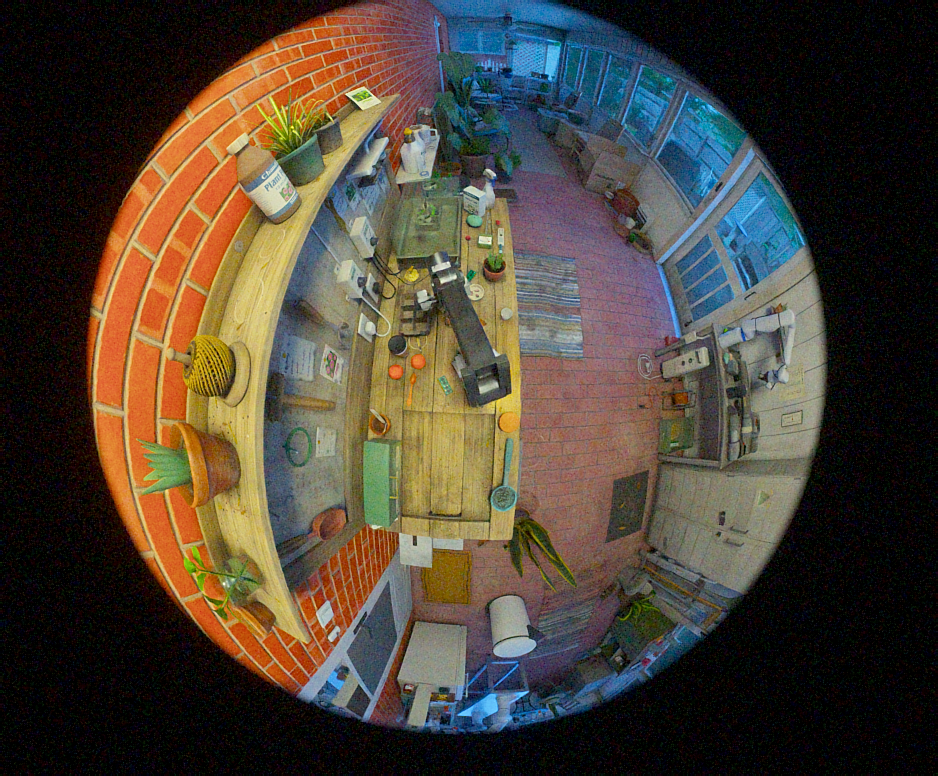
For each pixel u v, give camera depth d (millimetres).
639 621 695
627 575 1125
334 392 631
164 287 125
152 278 96
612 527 1390
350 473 673
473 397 447
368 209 731
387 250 970
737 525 356
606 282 1882
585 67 1245
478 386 428
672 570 737
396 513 718
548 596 1263
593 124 2138
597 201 2146
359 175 507
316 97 260
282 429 398
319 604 354
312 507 454
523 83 2576
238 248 259
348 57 223
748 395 698
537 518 1485
